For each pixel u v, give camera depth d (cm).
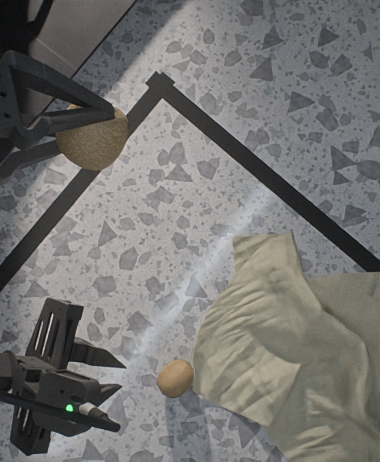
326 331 65.4
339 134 71.6
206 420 70.3
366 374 65.1
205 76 71.8
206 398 70.0
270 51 72.0
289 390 68.6
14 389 49.6
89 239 71.1
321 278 70.7
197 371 69.5
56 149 39.4
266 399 69.0
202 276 70.9
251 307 69.8
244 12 72.2
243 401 69.9
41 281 70.9
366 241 71.1
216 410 70.3
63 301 54.8
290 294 67.0
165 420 70.3
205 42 72.0
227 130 71.6
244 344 70.5
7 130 30.5
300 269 68.2
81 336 70.6
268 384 68.8
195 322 70.7
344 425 70.0
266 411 69.0
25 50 69.3
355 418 67.0
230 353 70.5
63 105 71.7
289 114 71.7
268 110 71.7
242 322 70.3
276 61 71.9
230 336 70.5
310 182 71.4
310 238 71.1
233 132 71.6
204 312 70.8
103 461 70.1
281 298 68.1
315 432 70.1
